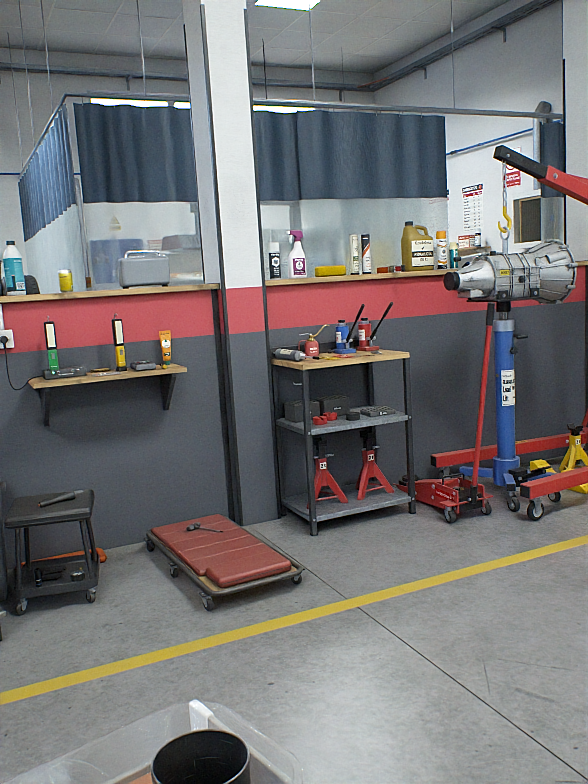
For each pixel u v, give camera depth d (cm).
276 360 397.9
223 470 403.9
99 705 237.7
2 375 350.6
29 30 745.8
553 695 227.7
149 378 380.9
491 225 807.4
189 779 52.4
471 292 393.3
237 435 396.5
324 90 955.7
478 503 394.1
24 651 276.9
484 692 231.6
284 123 551.2
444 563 335.7
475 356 468.9
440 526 384.6
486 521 387.9
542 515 385.1
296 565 319.9
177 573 336.9
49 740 220.6
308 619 288.6
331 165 562.3
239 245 385.6
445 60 845.3
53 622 299.9
